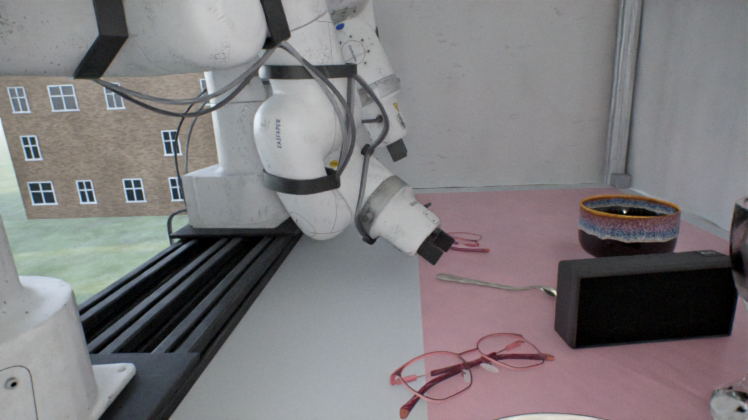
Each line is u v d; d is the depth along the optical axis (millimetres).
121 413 264
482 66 915
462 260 565
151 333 398
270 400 323
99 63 357
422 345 383
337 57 429
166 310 413
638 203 554
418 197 906
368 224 497
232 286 460
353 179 494
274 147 424
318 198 454
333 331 412
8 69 325
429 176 985
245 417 307
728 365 339
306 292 496
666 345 367
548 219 720
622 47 863
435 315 431
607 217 487
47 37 333
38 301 243
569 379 330
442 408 306
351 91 445
